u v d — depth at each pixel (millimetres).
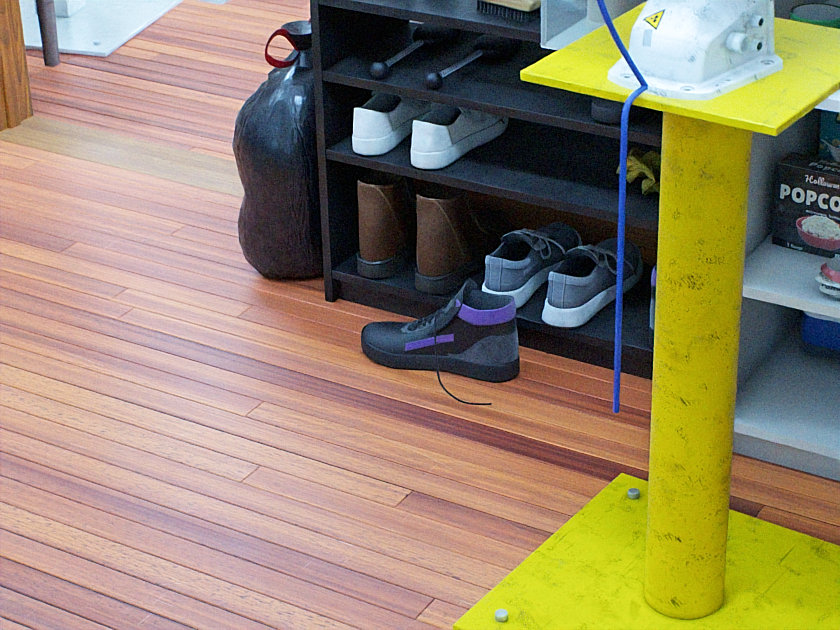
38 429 3180
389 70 3347
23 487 3021
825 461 2981
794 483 2981
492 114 3435
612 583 2736
